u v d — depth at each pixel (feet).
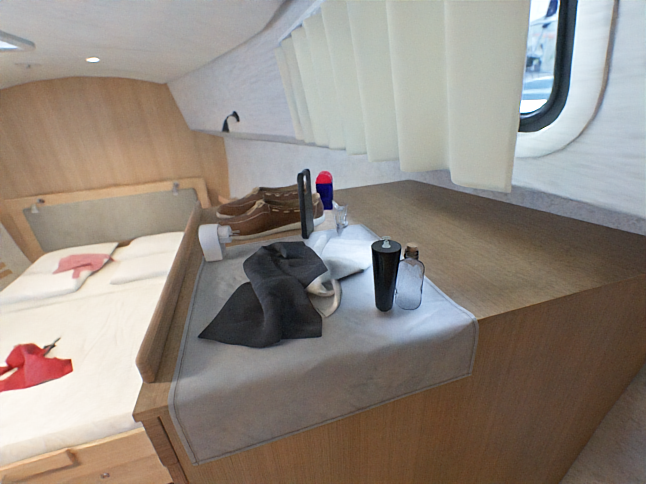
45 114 8.024
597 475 2.327
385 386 1.292
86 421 3.948
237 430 1.148
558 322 1.545
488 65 0.960
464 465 1.908
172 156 9.258
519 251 1.870
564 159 1.107
